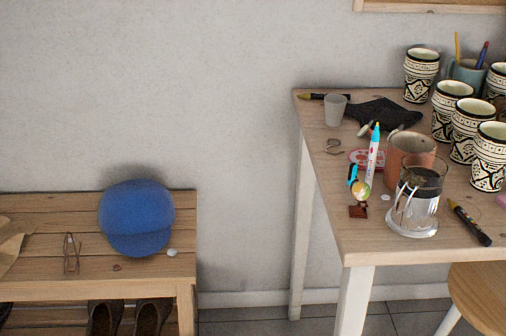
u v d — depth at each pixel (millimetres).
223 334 1680
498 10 1312
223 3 1269
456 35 1268
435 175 902
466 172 1081
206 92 1383
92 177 1486
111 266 1255
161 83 1360
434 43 1363
